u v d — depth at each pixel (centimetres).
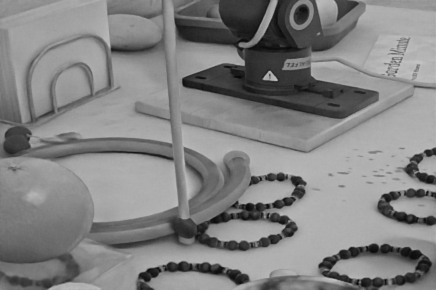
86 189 42.5
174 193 70.1
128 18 108.0
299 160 76.7
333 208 67.5
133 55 107.9
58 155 76.5
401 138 81.5
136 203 68.2
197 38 112.9
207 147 79.5
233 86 89.5
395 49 108.9
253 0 81.8
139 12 127.1
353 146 79.7
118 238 59.5
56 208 39.8
